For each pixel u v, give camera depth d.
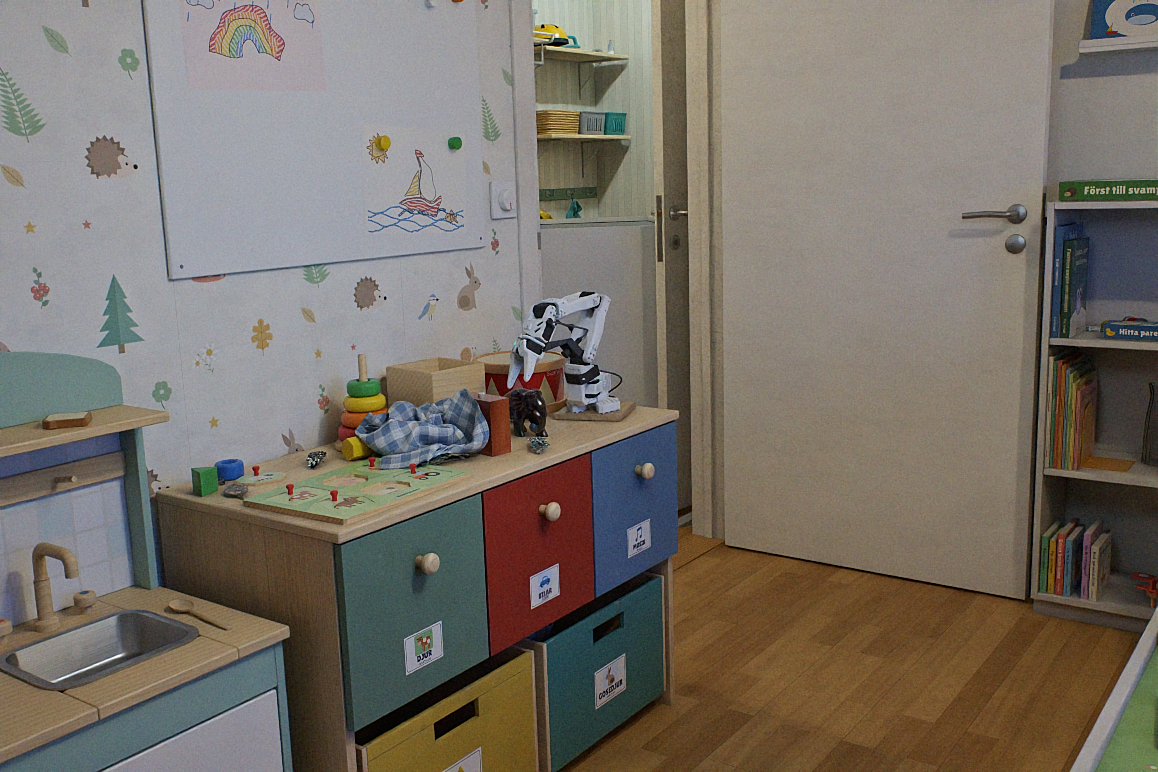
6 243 1.628
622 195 6.240
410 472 1.873
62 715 1.366
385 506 1.691
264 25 1.950
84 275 1.730
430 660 1.775
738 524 3.445
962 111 2.857
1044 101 2.741
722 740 2.301
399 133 2.233
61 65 1.674
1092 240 2.897
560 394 2.383
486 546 1.867
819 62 3.055
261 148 1.966
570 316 3.826
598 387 2.280
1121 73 2.816
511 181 2.533
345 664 1.639
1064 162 2.927
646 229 3.792
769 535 3.388
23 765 1.324
